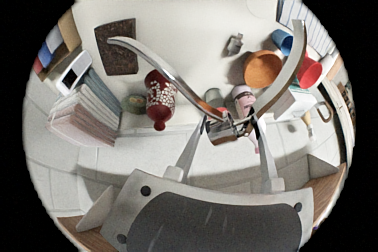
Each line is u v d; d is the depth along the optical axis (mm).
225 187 287
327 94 546
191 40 180
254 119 101
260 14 98
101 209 175
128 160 328
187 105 393
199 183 296
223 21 135
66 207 118
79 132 167
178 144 352
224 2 94
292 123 369
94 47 133
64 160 222
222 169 312
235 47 170
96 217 137
